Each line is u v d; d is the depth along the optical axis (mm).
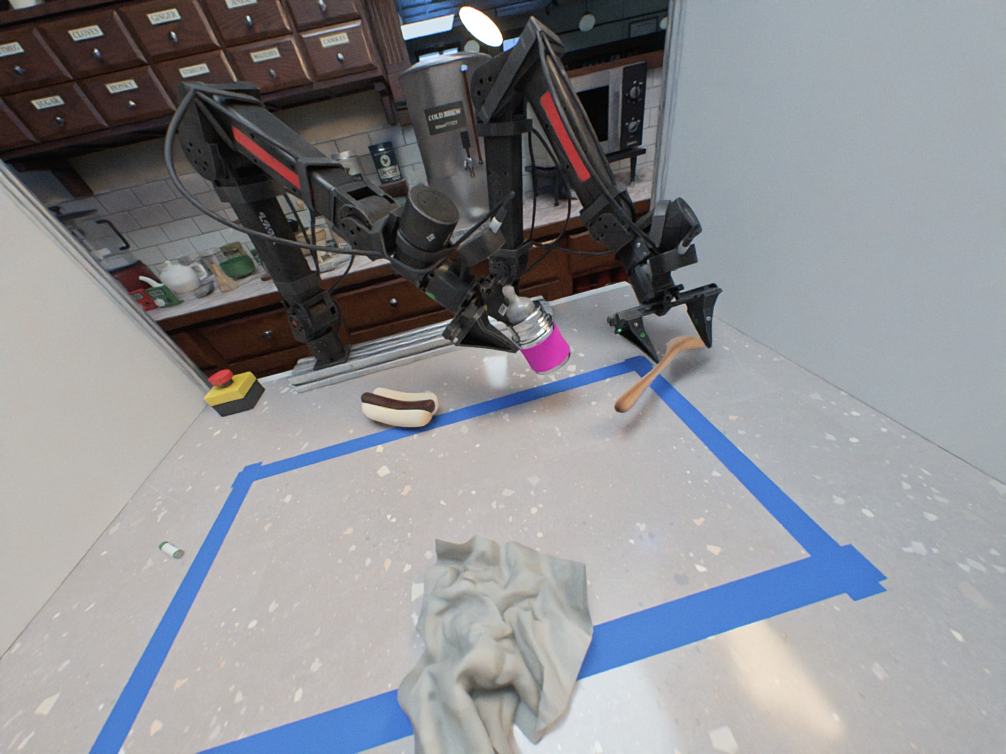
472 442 495
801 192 428
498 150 507
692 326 624
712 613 285
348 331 1329
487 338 439
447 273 416
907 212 336
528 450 463
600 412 495
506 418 522
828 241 413
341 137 1441
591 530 360
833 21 352
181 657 336
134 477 549
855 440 385
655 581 312
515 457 458
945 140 299
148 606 385
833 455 376
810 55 379
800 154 417
